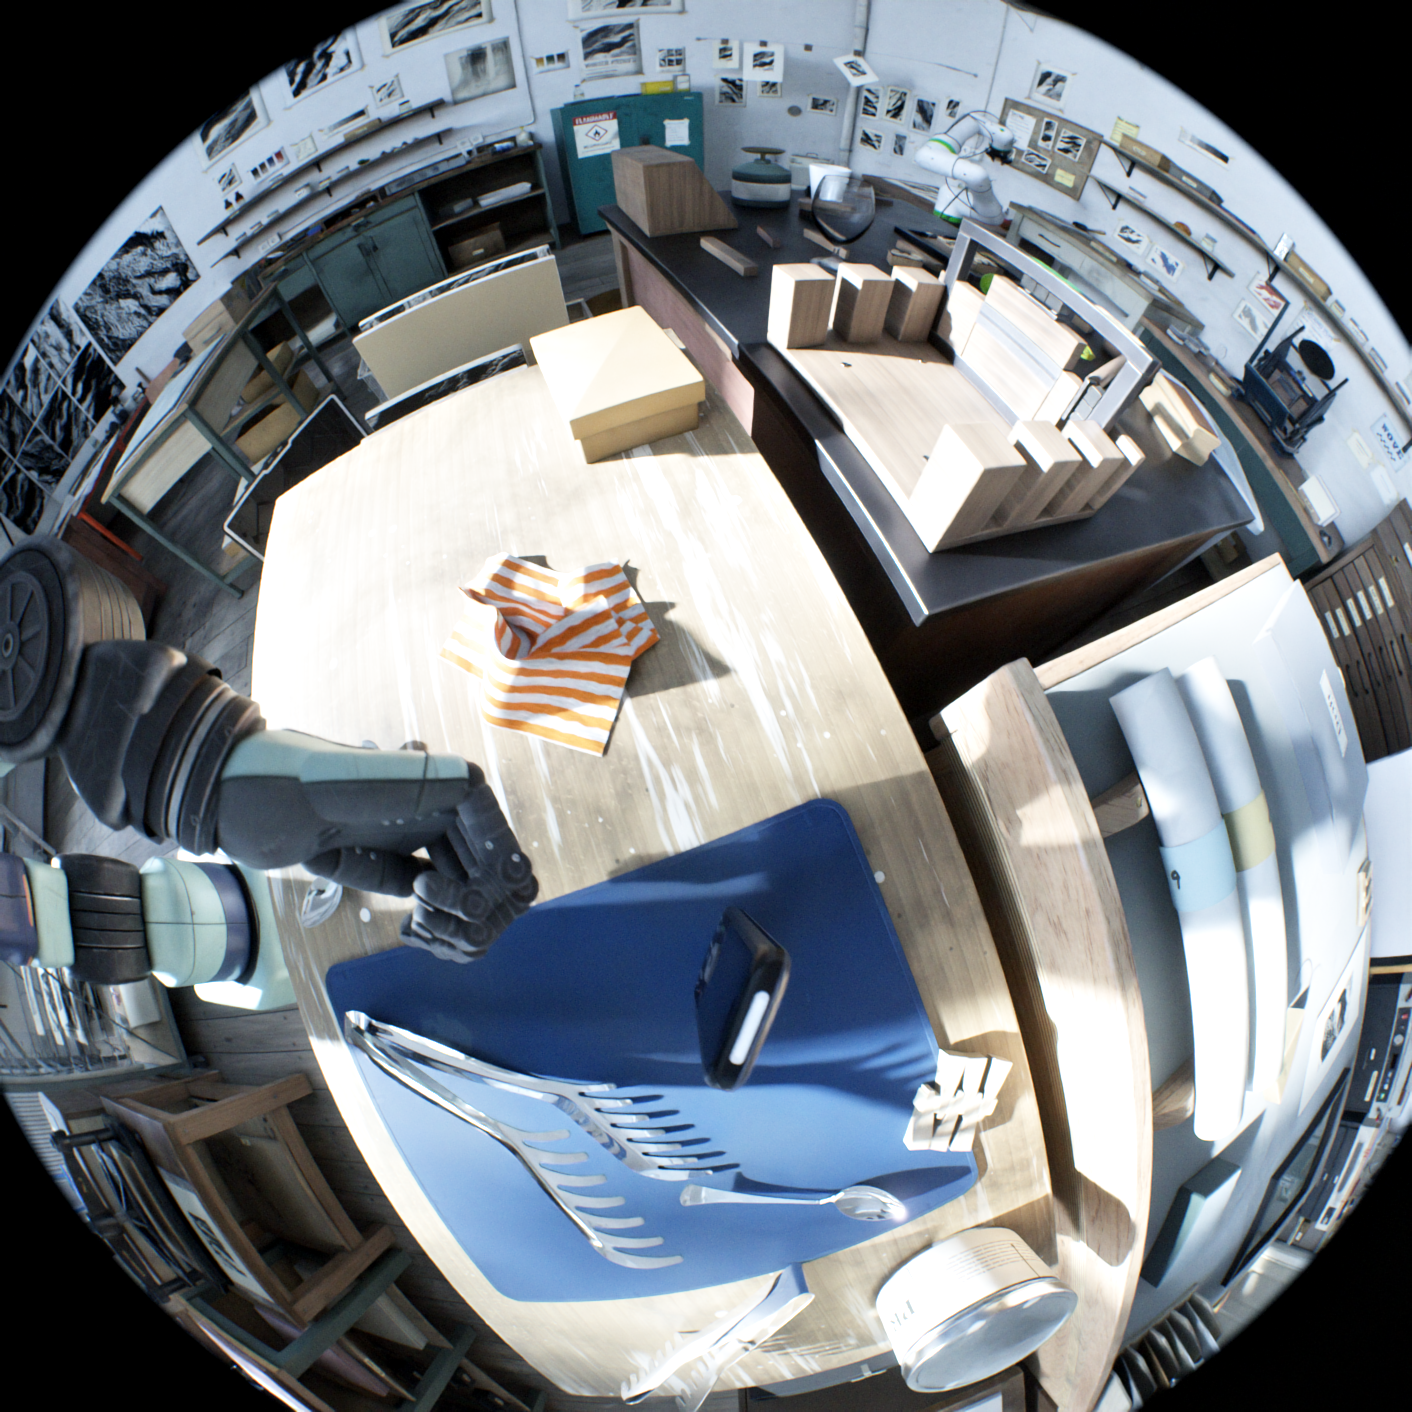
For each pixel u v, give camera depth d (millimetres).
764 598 315
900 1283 172
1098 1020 199
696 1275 192
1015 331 279
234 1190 551
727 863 269
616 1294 184
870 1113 229
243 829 100
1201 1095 170
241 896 351
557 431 360
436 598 319
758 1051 134
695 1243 202
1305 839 258
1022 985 294
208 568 1153
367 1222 785
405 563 328
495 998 248
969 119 549
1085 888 204
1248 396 671
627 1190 215
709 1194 207
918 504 312
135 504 687
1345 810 226
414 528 337
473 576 323
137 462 572
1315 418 454
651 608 313
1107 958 190
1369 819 373
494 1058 238
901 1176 214
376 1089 225
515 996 249
